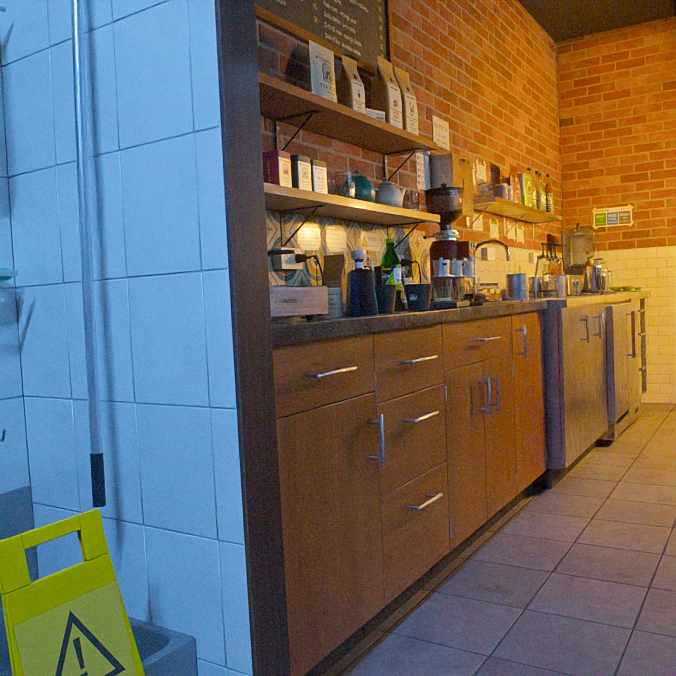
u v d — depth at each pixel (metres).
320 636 1.606
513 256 4.650
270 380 1.316
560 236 5.710
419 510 1.959
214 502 1.297
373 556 1.822
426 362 2.110
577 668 1.705
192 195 1.269
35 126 1.503
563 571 2.309
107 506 1.465
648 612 1.977
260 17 2.332
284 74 2.482
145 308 1.357
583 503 3.028
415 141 2.874
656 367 5.461
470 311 2.354
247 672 1.285
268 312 1.313
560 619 1.968
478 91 4.137
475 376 2.456
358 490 1.759
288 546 1.504
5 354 1.561
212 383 1.276
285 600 1.348
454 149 3.805
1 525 1.540
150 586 1.411
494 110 4.373
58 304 1.503
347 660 1.806
